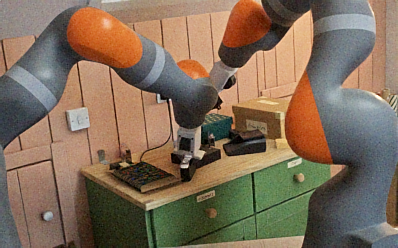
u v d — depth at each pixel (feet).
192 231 5.366
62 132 5.956
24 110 3.789
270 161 5.831
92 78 6.072
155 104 6.647
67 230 6.137
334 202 3.669
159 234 5.118
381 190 3.581
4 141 3.958
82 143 6.126
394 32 9.186
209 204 5.446
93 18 3.903
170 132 6.760
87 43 3.903
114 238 5.844
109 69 6.198
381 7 9.113
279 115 6.346
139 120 6.539
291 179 6.151
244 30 4.773
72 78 5.924
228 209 5.620
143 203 4.950
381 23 9.186
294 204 6.254
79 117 5.926
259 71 7.629
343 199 3.632
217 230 5.599
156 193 5.147
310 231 3.866
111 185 5.494
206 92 4.802
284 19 4.420
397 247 3.538
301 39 8.049
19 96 3.747
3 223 3.728
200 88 4.753
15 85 3.753
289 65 7.982
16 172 5.666
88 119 6.018
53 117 5.864
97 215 6.120
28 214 5.822
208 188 5.409
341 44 3.587
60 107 5.894
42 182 5.859
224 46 5.014
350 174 3.644
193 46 6.855
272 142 6.445
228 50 4.988
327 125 3.492
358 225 3.612
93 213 6.214
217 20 7.024
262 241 4.580
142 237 5.228
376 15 9.065
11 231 3.841
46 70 3.850
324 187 3.843
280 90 7.884
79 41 3.916
